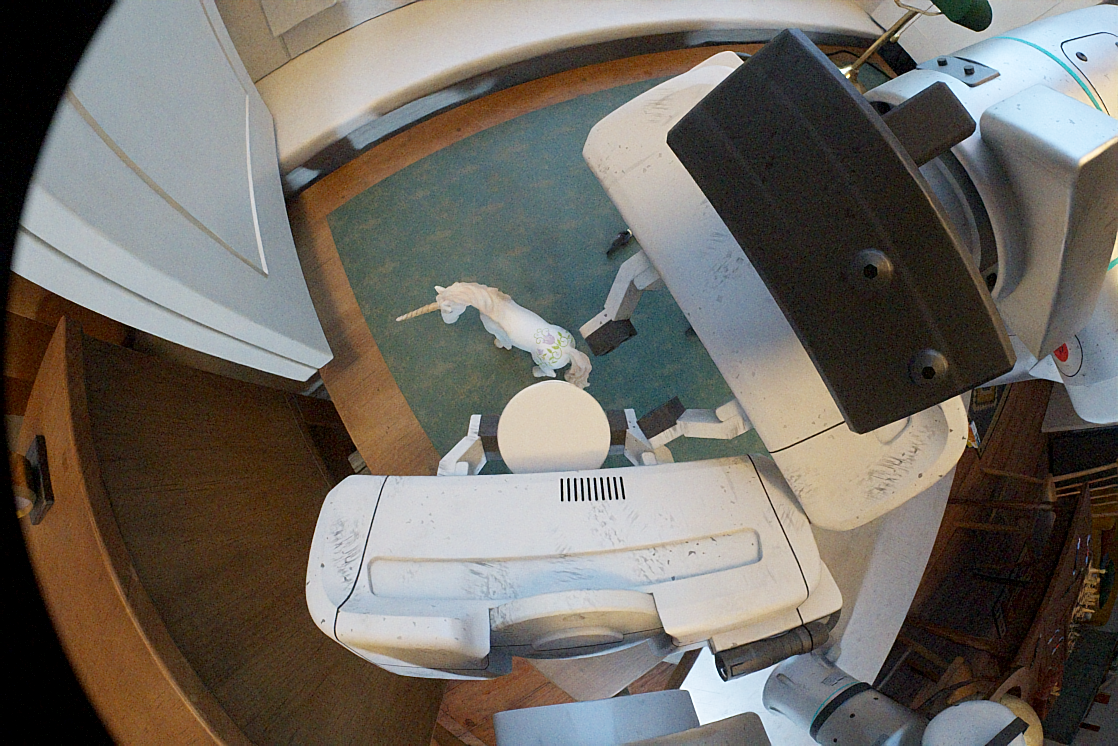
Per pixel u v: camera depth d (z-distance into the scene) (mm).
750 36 533
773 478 164
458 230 324
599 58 424
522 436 167
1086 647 1768
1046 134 56
